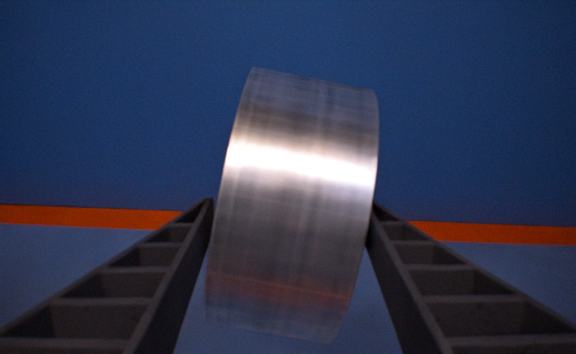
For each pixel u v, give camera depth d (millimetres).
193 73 503
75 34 483
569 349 87
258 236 150
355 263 151
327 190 150
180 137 552
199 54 490
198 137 551
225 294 159
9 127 555
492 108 510
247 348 458
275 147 152
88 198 616
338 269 152
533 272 541
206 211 161
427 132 532
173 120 539
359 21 461
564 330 92
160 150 565
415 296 104
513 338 88
